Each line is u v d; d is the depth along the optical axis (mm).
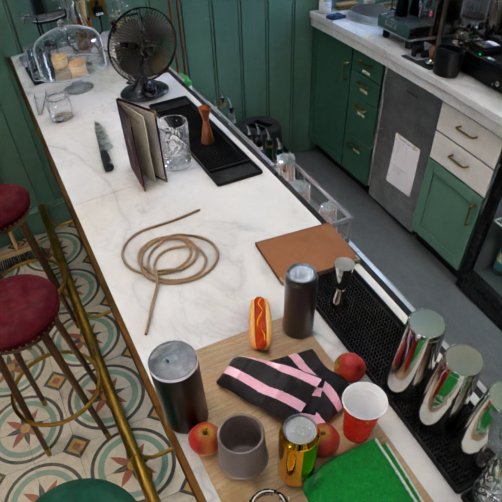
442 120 2183
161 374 814
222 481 902
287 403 943
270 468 913
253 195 1384
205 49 2593
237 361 1016
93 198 1414
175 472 2073
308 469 833
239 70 2774
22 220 1973
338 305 1103
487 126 1945
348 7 2640
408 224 2805
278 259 1210
